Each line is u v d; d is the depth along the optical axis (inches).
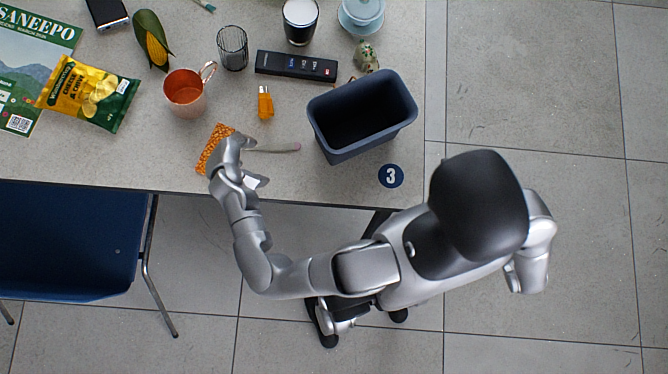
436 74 90.29
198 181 52.25
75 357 74.58
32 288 54.07
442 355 78.23
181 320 76.89
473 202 29.47
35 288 54.27
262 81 55.54
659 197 87.31
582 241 84.38
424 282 36.04
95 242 61.62
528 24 94.20
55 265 60.49
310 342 77.37
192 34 56.38
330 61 55.65
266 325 77.55
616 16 95.99
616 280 83.11
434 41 91.93
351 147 48.53
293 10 53.43
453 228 30.23
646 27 95.83
